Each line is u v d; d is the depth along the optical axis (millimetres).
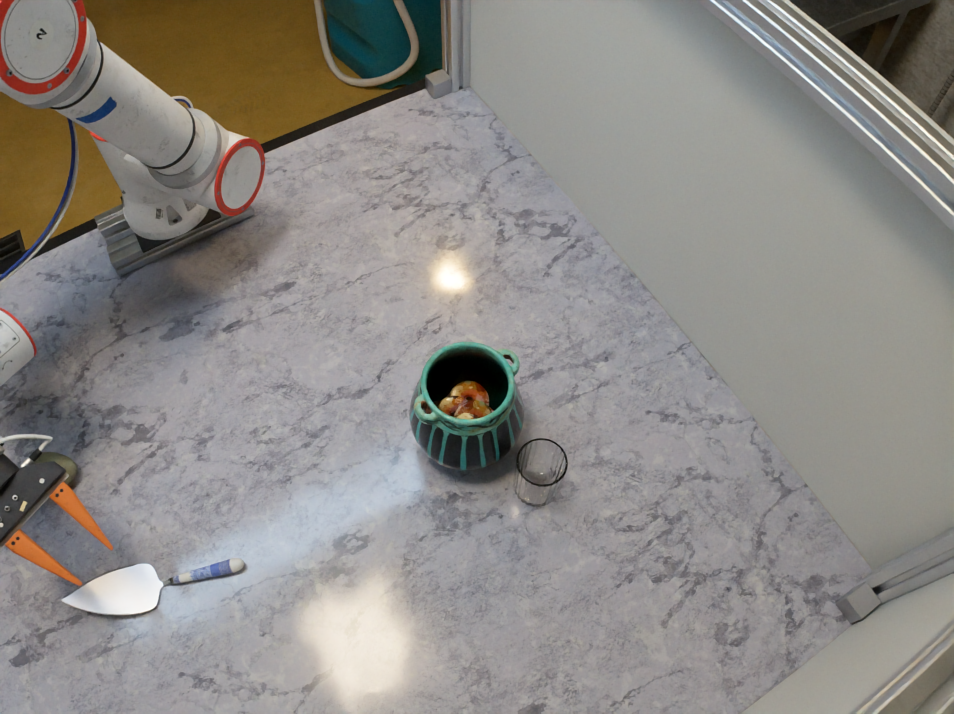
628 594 956
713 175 910
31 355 858
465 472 1039
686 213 1000
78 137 2420
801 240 822
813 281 835
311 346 1136
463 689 898
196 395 1095
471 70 1384
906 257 693
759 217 870
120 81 769
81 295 1183
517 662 914
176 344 1137
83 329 1151
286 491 1023
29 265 1214
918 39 1583
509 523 1003
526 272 1205
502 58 1254
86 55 694
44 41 633
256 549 983
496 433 934
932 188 591
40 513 1000
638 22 893
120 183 1094
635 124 1007
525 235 1242
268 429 1069
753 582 962
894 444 826
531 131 1290
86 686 888
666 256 1096
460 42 1330
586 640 927
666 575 968
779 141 780
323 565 973
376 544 988
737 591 956
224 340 1141
